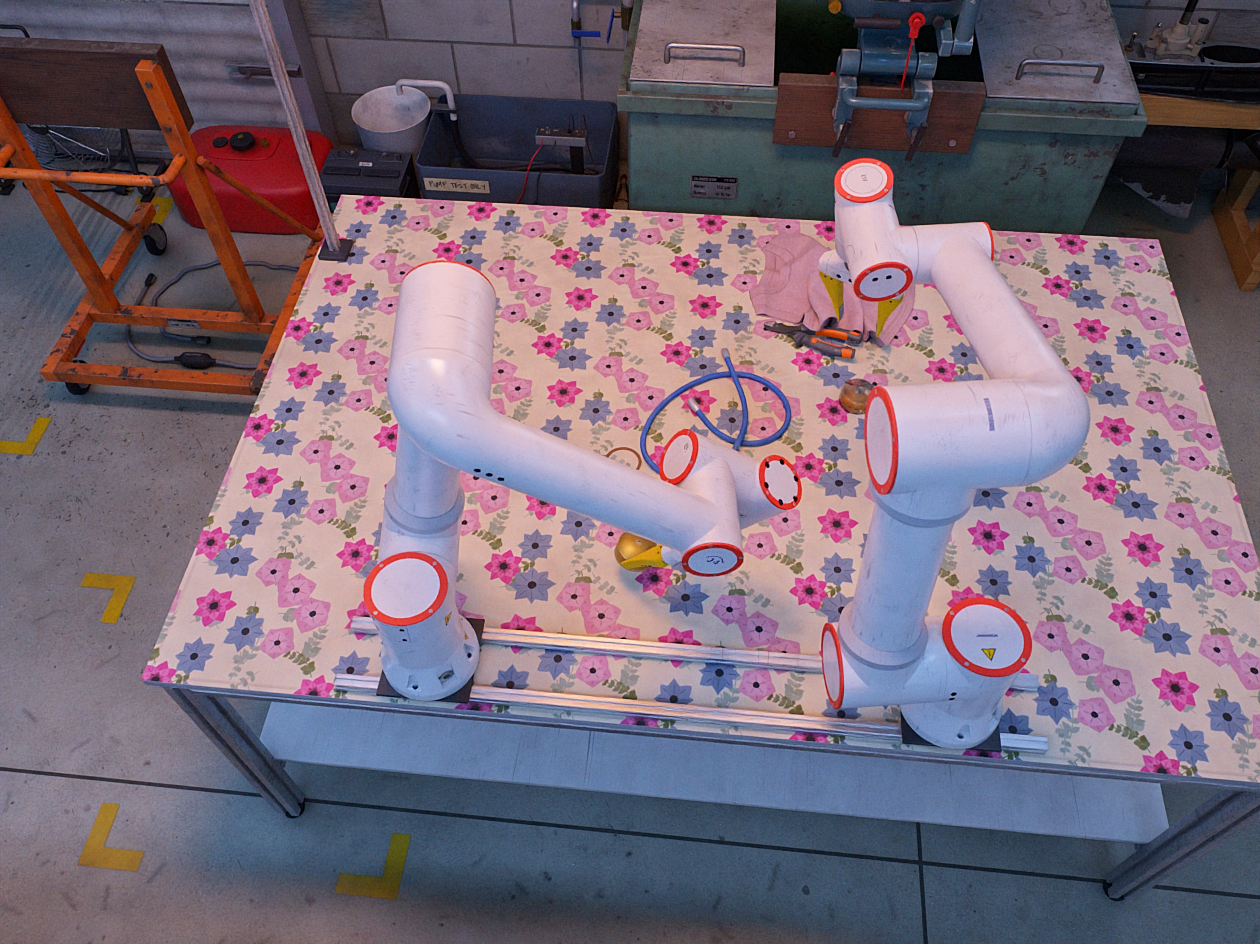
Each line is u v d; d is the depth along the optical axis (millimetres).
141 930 2028
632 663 1584
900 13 1916
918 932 2005
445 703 1549
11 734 2276
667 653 1571
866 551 1215
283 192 3127
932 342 1978
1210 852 2088
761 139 2230
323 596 1662
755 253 2136
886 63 2011
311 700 1607
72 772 2222
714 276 2096
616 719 1530
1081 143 2156
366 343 1998
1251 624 1608
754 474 1367
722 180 2328
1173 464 1795
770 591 1656
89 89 2279
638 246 2154
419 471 1342
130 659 2381
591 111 3259
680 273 2103
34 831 2148
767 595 1651
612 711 1521
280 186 3126
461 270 1181
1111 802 1918
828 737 1508
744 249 2143
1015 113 2098
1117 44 2196
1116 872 1994
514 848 2113
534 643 1586
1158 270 2088
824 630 1409
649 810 2155
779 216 2395
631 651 1575
